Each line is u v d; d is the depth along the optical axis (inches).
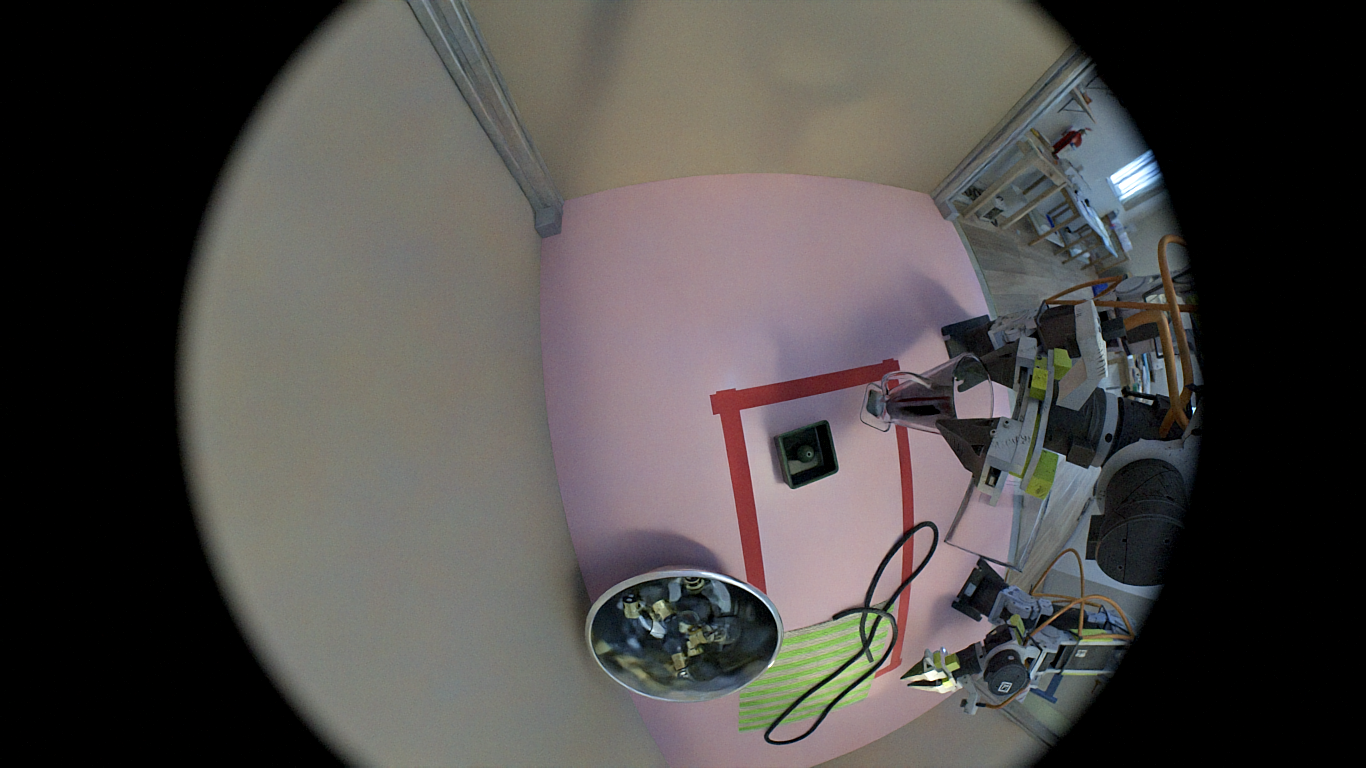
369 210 3.61
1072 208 27.60
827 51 7.31
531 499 11.45
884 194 18.15
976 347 14.97
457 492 6.89
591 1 4.36
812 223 17.29
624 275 16.43
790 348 15.98
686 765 10.71
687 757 10.99
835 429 15.39
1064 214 47.11
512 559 8.56
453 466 7.04
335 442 2.94
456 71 4.61
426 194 5.82
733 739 11.55
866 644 12.41
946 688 7.12
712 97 11.04
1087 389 2.61
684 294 16.31
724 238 16.90
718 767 10.63
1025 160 23.43
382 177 3.70
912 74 7.12
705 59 8.46
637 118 11.91
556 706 6.10
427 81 3.70
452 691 2.90
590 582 13.92
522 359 13.26
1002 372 6.92
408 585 3.68
